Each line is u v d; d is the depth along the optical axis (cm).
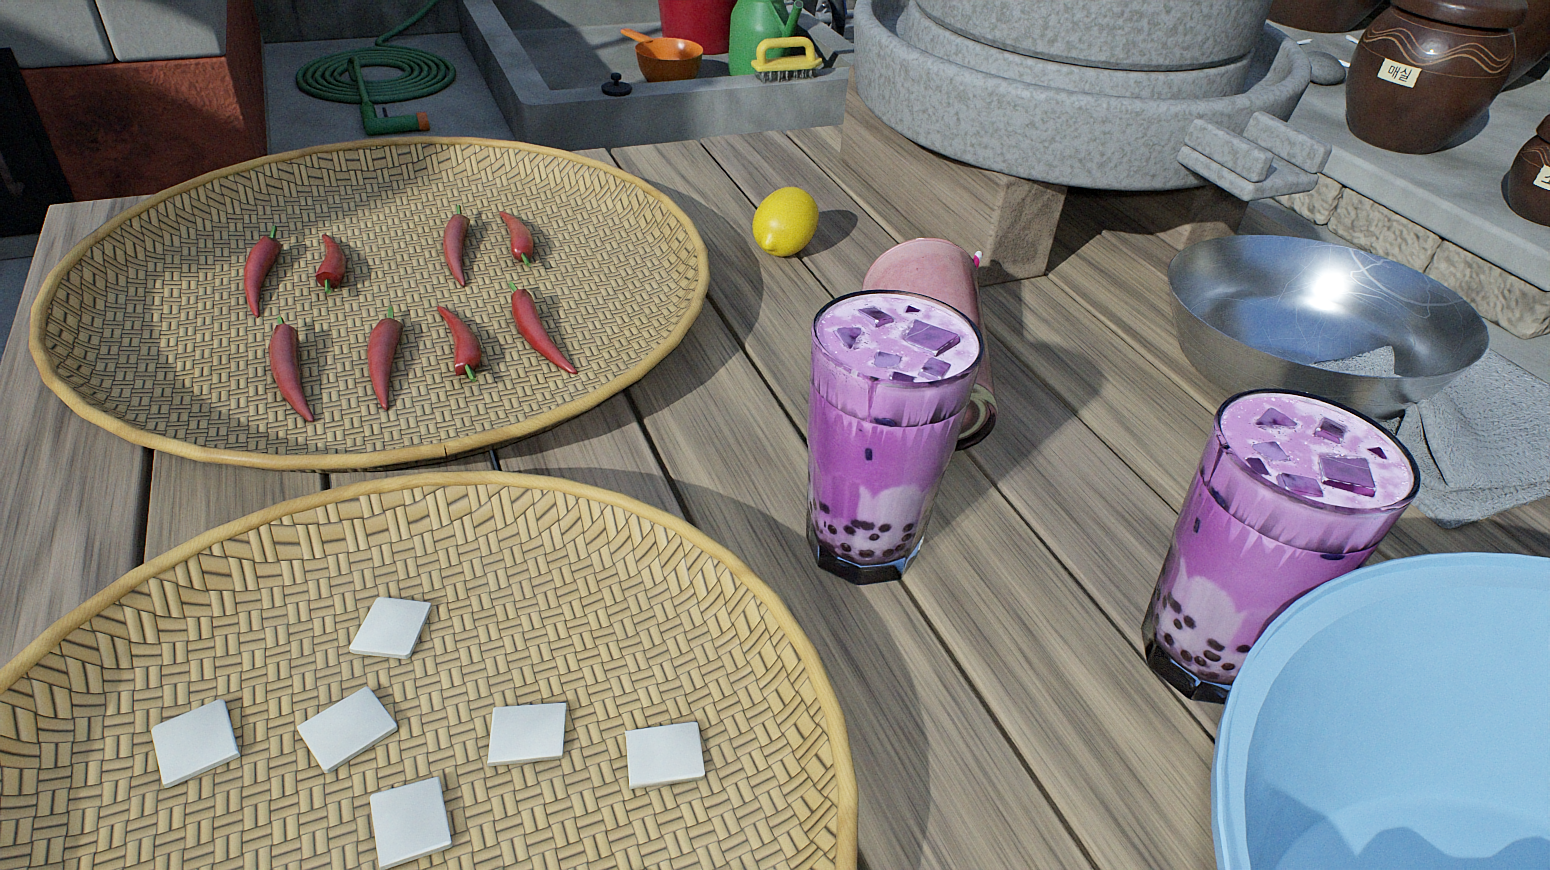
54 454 60.2
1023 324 79.4
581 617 52.4
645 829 43.3
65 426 62.2
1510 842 45.3
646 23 272.4
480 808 43.6
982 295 82.6
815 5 267.6
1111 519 61.8
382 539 54.2
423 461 58.3
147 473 60.3
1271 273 78.4
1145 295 84.4
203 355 68.4
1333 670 42.1
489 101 226.7
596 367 69.9
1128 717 50.1
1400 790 46.6
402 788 43.6
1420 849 44.8
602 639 51.3
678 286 77.2
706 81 209.3
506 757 45.1
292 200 85.3
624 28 268.7
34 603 51.3
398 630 50.3
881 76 81.4
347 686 48.1
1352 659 42.6
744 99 210.0
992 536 59.9
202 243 79.0
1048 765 47.6
